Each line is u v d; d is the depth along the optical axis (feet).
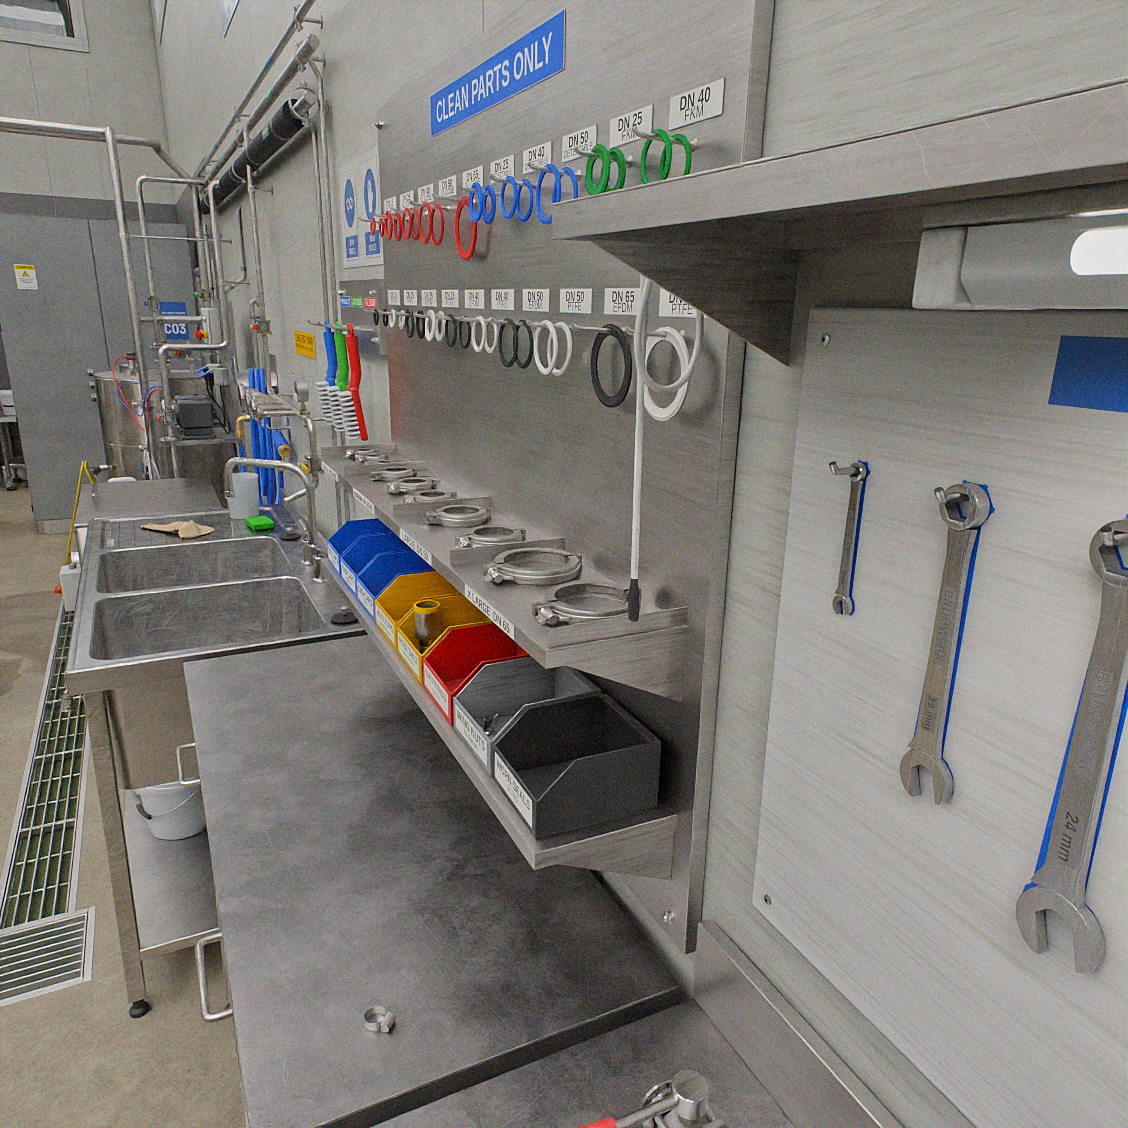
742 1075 2.883
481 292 4.285
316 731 5.078
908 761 2.111
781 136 2.370
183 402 13.013
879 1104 2.424
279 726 5.131
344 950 3.392
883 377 2.087
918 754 2.080
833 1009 2.588
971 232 1.221
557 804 2.969
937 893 2.122
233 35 11.199
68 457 19.746
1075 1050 1.841
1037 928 1.847
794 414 2.440
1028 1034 1.939
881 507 2.137
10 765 10.297
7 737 10.936
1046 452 1.737
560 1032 3.041
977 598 1.918
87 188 24.530
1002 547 1.848
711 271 2.241
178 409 13.024
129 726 6.230
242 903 3.646
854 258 2.181
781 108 2.359
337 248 7.358
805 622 2.438
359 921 3.547
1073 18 1.647
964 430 1.900
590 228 1.925
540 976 3.275
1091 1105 1.825
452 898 3.687
